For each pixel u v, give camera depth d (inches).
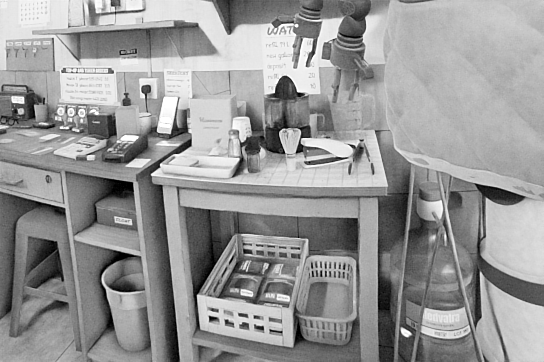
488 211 19.35
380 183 31.04
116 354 38.36
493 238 18.65
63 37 67.11
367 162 36.88
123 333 38.92
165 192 37.45
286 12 55.02
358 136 46.91
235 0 57.50
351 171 34.88
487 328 18.48
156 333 36.19
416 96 19.21
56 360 40.26
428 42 17.66
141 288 45.80
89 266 41.76
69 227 40.27
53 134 53.47
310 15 40.07
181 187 37.37
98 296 42.22
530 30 13.68
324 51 34.28
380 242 47.91
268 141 43.63
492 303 18.06
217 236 55.23
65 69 66.29
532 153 13.23
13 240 50.98
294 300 35.35
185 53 59.27
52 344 42.53
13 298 44.66
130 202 44.81
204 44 58.43
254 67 55.77
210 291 39.97
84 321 39.08
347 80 51.64
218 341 34.76
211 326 35.92
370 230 31.07
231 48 57.08
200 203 36.60
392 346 40.20
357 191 31.11
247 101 55.68
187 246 37.65
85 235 40.49
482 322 20.14
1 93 65.20
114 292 38.68
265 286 42.91
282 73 54.28
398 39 20.08
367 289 30.50
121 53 62.75
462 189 45.33
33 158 41.83
